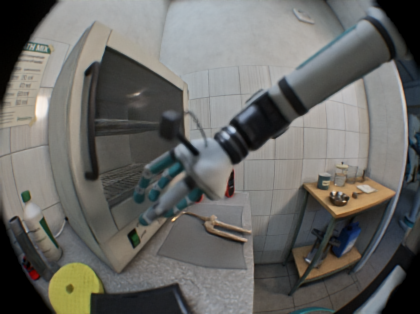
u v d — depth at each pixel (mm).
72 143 91
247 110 168
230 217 365
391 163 272
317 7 326
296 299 440
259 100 166
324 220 722
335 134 609
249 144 179
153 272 167
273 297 533
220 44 655
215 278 168
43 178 129
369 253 286
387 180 305
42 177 125
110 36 99
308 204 734
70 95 76
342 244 486
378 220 322
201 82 733
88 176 108
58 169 122
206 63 704
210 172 152
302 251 710
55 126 103
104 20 189
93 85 87
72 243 143
